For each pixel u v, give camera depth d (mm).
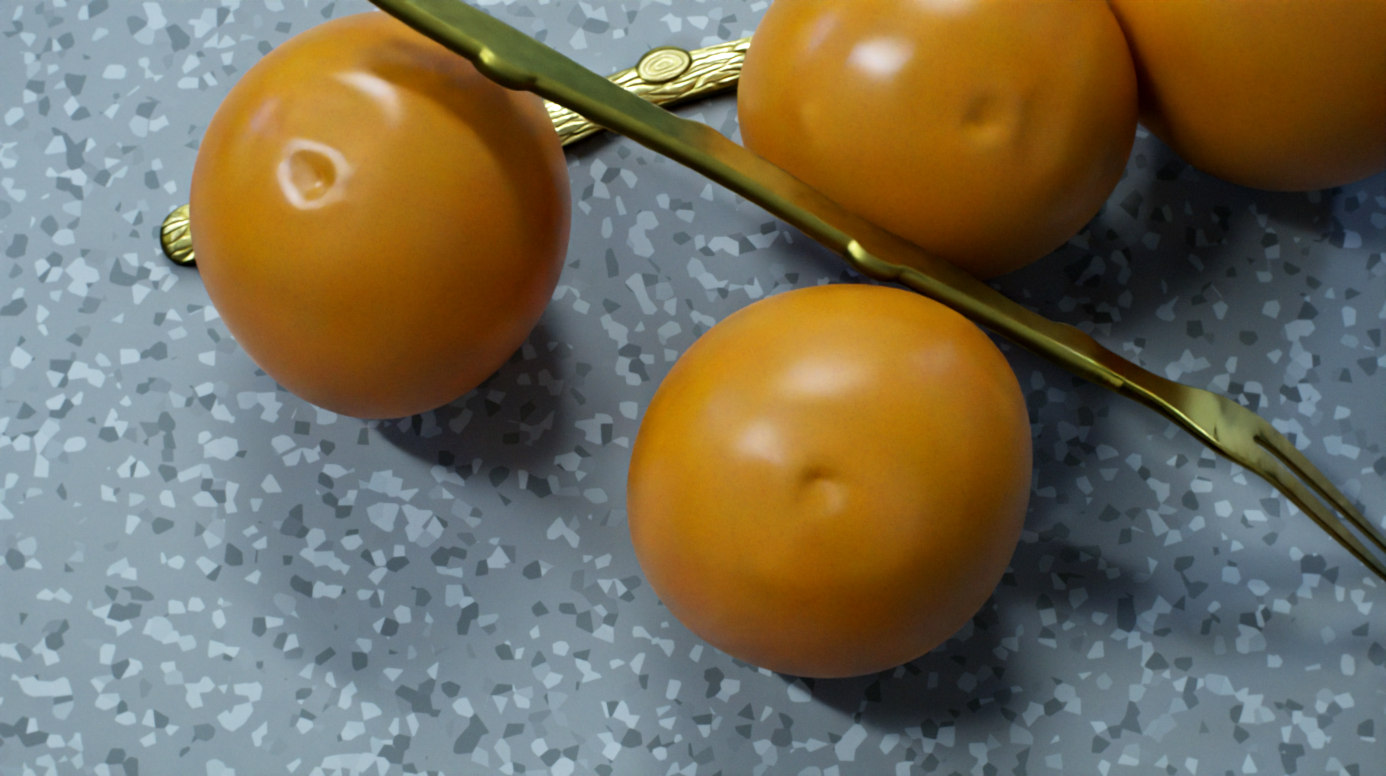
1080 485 466
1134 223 479
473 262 429
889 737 453
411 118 426
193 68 483
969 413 420
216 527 461
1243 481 466
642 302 473
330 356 431
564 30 487
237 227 430
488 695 454
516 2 488
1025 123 434
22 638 455
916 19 433
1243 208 480
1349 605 461
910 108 432
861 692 455
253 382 468
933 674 456
